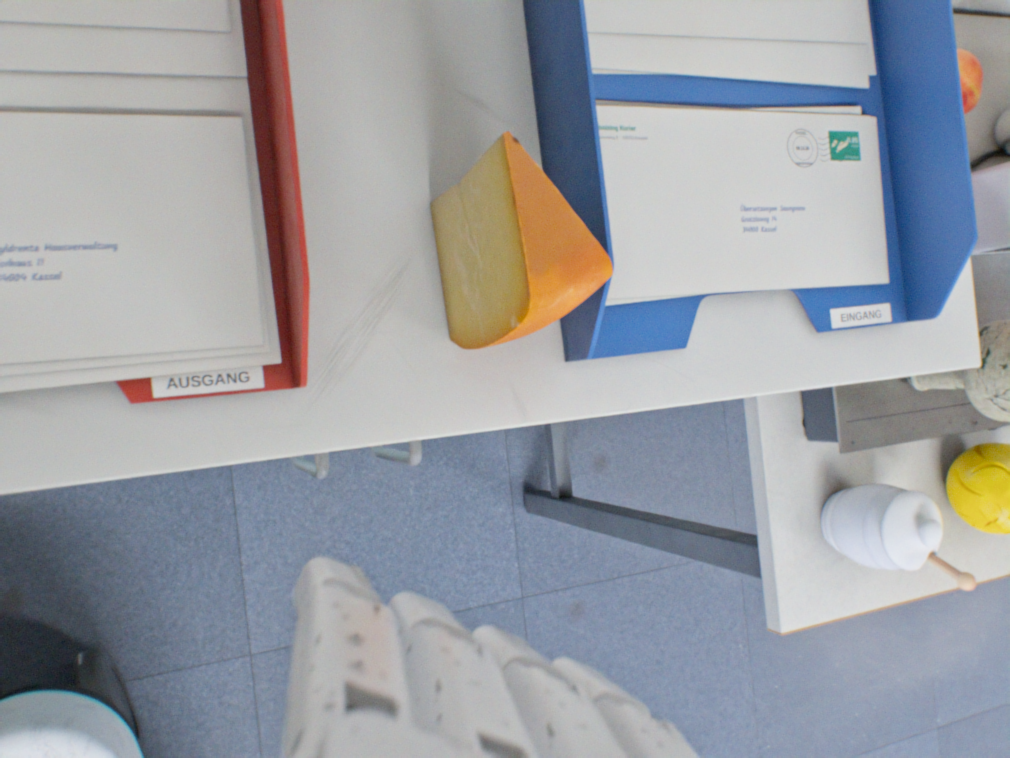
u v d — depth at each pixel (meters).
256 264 0.421
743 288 0.528
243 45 0.422
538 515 1.598
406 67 0.466
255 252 0.421
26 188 0.384
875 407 0.912
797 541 0.945
